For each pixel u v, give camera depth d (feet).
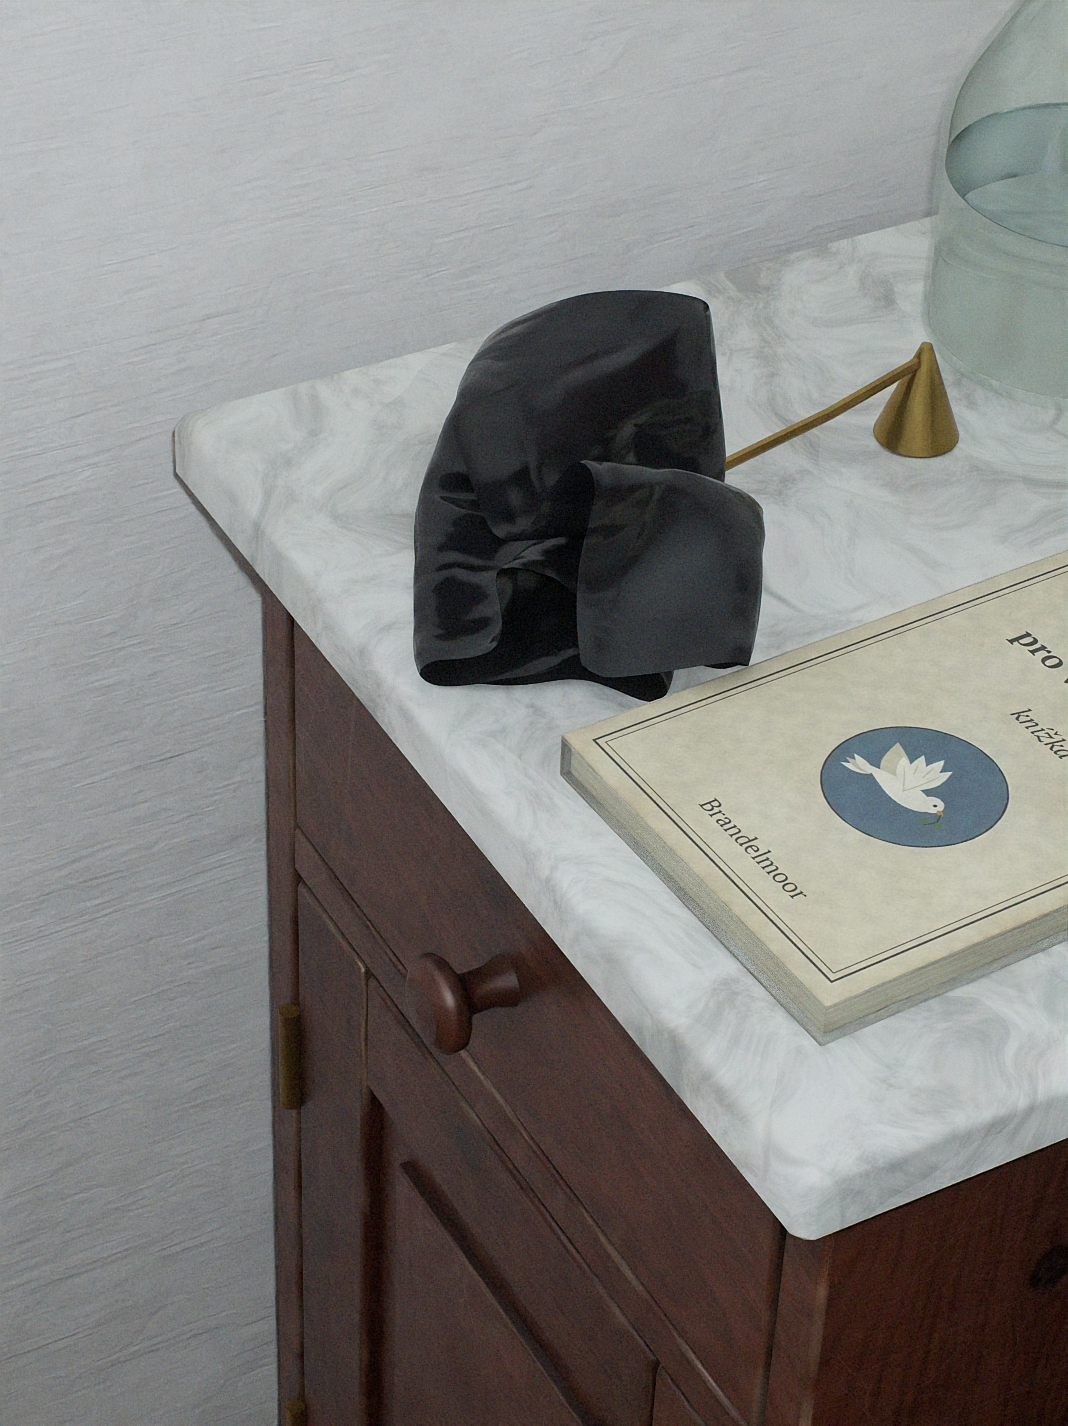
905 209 4.431
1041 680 3.406
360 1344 4.451
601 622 3.377
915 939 3.096
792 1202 2.957
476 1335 4.054
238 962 4.622
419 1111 3.990
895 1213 3.136
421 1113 3.985
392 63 3.894
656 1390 3.579
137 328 3.931
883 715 3.353
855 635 3.455
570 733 3.314
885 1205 2.999
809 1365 3.224
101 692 4.222
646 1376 3.594
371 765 3.808
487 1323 4.007
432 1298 4.158
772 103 4.214
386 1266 4.334
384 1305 4.386
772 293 4.070
